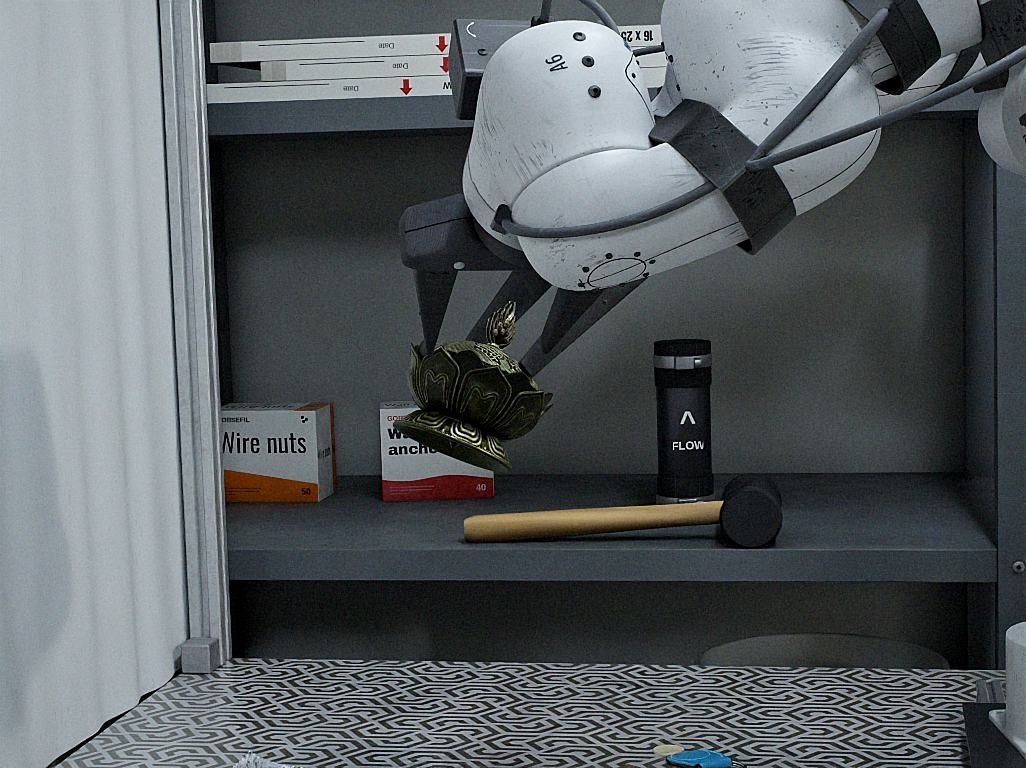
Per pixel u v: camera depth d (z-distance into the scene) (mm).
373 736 1572
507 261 1003
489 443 1160
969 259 2156
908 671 1720
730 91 877
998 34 879
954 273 2214
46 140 1525
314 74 1852
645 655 2317
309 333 2336
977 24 888
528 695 1680
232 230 2337
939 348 2226
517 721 1602
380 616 2361
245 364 2352
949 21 883
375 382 2330
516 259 998
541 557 1843
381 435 2123
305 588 2372
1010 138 909
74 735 1568
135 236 1698
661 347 1952
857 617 2274
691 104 895
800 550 1806
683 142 872
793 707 1619
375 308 2321
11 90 1464
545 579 1845
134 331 1697
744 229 900
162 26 1754
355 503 2127
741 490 1812
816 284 2239
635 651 2318
